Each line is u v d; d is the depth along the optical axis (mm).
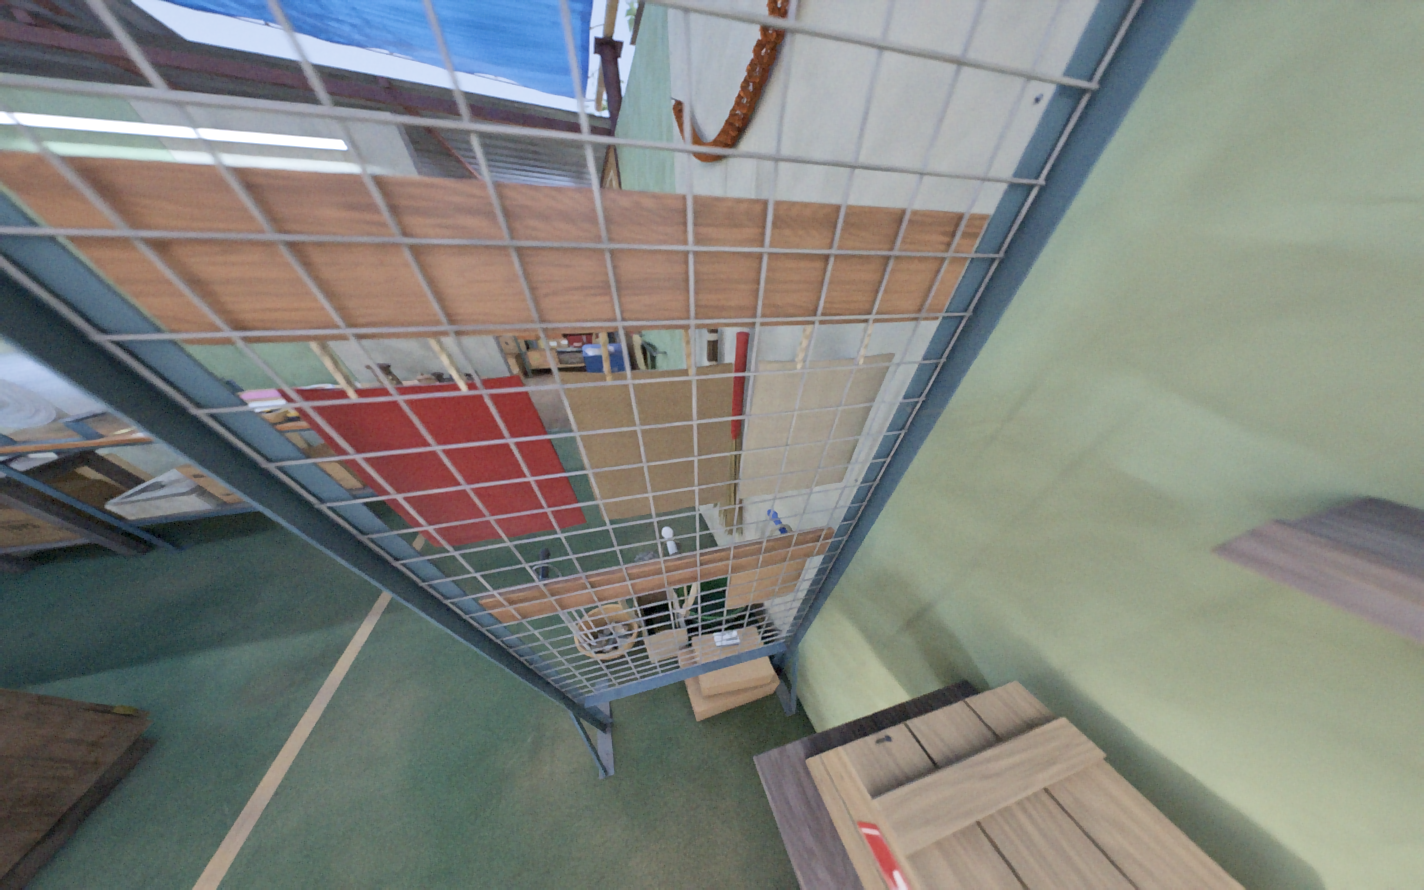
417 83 1568
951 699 412
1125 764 293
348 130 1582
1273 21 167
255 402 1614
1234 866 245
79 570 1528
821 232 216
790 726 996
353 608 1353
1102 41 184
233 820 821
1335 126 159
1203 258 200
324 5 1418
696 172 882
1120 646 278
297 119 1524
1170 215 208
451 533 374
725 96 663
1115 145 222
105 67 1586
